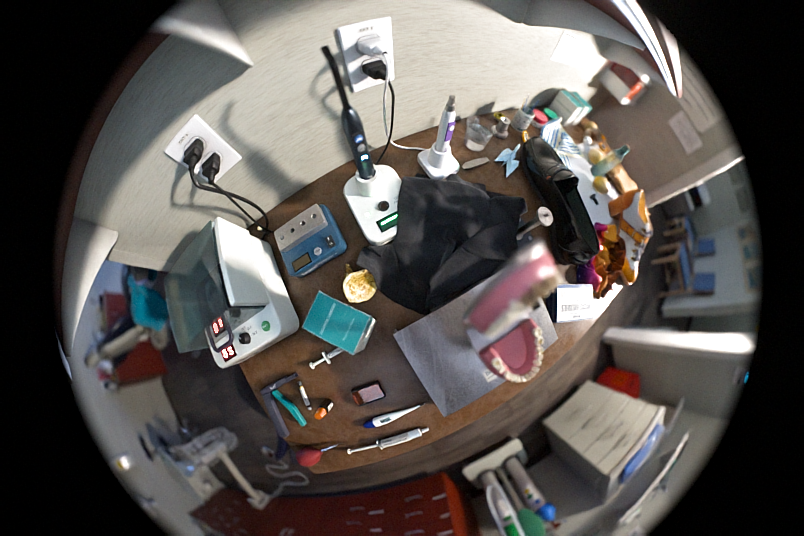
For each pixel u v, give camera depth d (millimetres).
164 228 173
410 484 912
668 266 1219
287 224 292
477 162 356
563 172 273
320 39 112
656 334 615
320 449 283
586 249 255
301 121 221
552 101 388
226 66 74
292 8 53
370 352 321
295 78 149
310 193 358
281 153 253
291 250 303
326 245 303
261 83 127
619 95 230
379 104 264
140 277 261
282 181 311
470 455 1053
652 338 632
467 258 311
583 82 287
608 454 379
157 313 340
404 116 316
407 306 328
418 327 278
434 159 324
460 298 282
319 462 286
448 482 873
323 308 235
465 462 1004
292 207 355
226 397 1093
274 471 994
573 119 362
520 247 337
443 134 264
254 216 339
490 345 195
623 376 832
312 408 306
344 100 143
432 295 307
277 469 1001
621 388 765
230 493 717
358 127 180
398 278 333
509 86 303
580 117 356
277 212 354
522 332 194
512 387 310
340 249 313
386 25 120
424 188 312
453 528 437
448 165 343
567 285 298
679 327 1089
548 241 344
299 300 332
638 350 748
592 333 1155
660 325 1123
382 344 323
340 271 338
